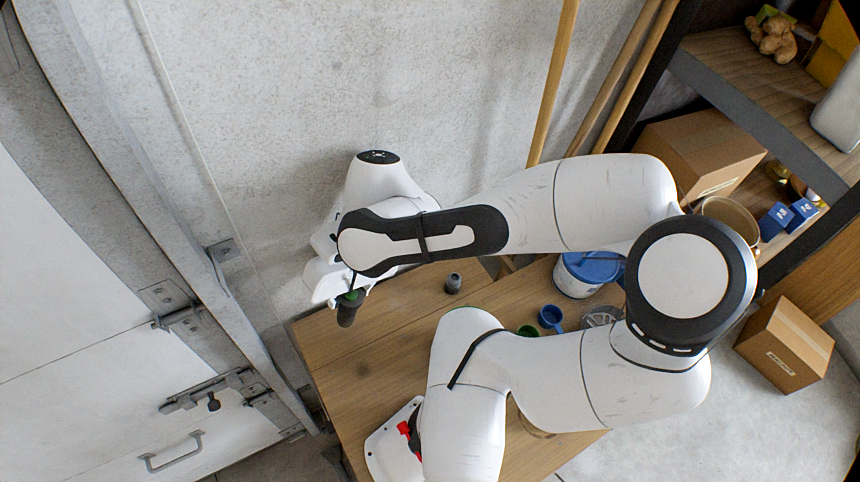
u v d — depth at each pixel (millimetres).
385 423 839
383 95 613
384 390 886
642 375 376
